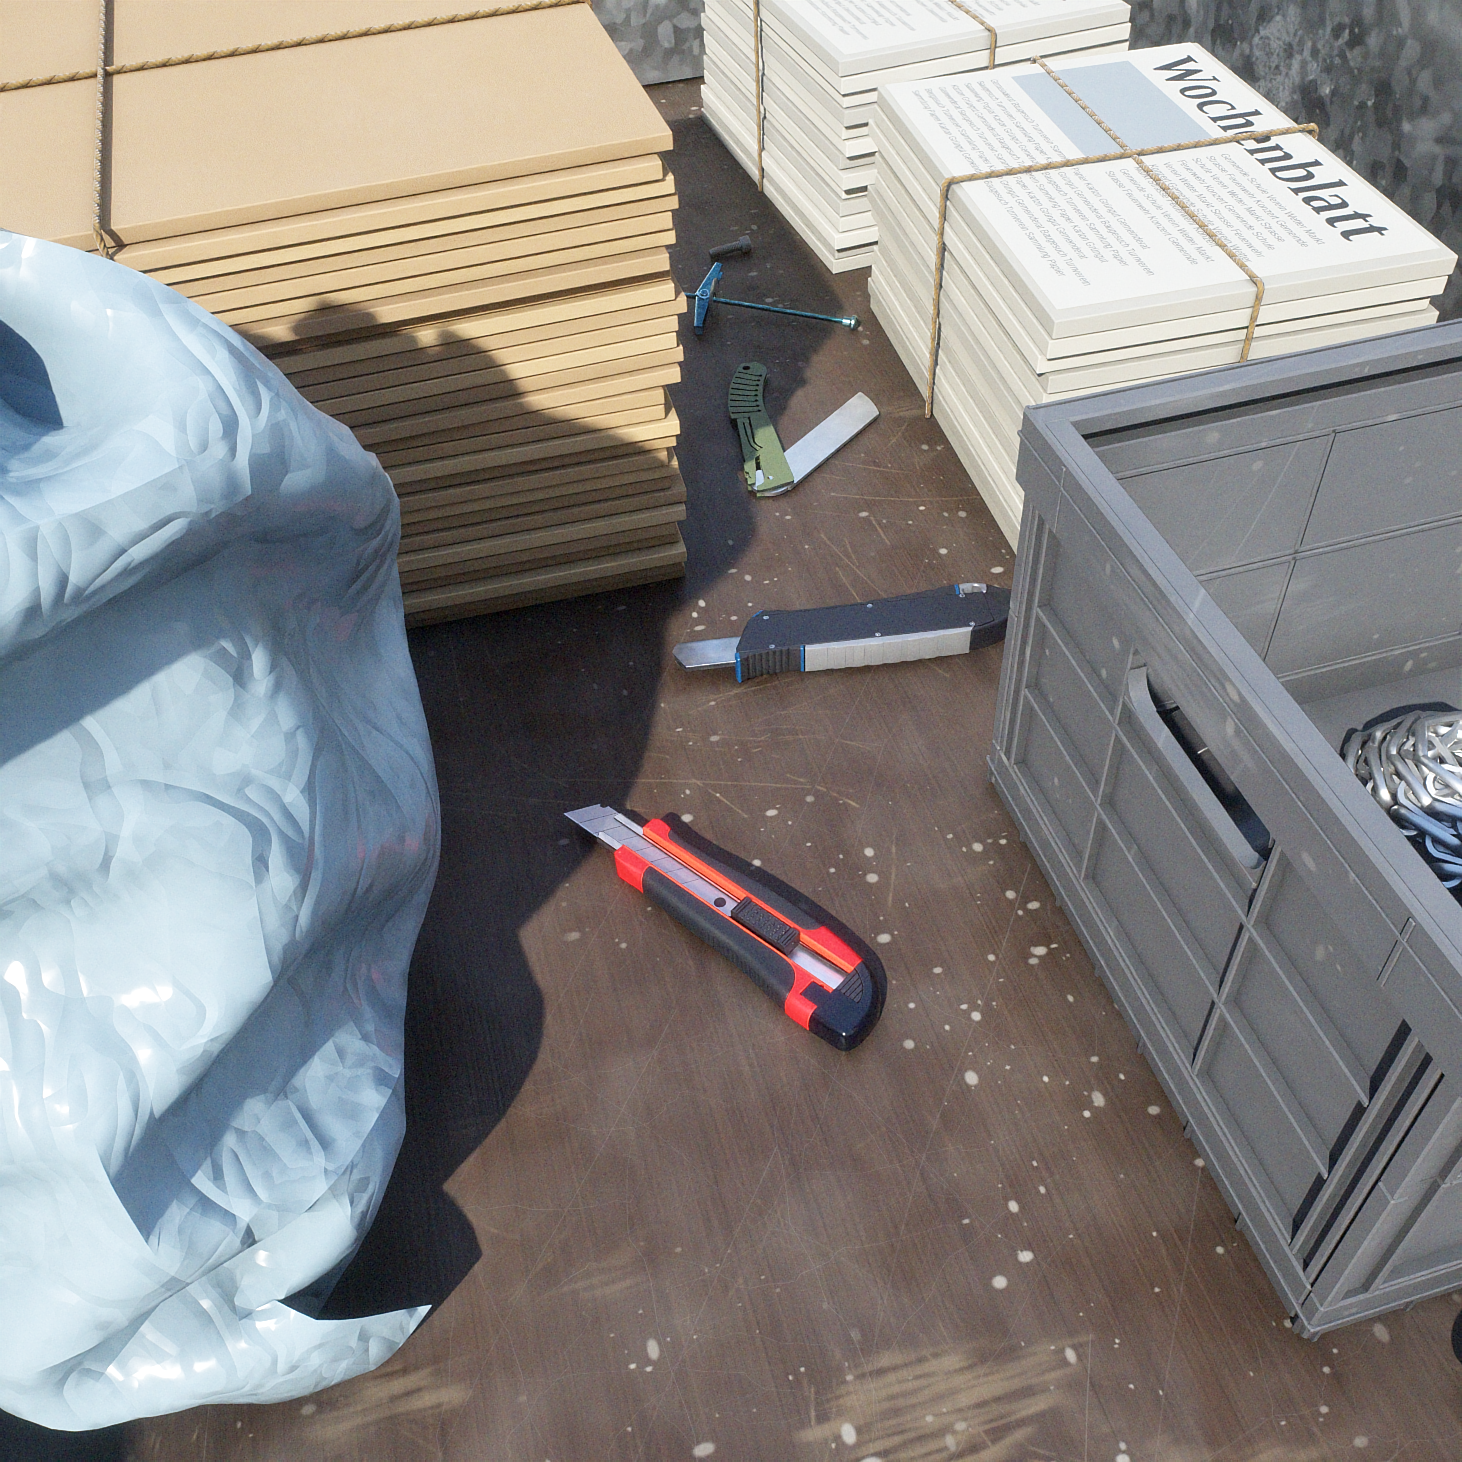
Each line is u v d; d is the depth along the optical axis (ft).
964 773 2.362
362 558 1.559
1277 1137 1.677
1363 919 1.342
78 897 1.304
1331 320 2.500
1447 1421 1.635
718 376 3.238
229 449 1.224
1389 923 1.298
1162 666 1.623
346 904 1.539
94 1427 1.536
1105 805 1.927
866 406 3.102
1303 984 1.534
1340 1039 1.485
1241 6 3.598
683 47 4.333
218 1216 1.442
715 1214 1.848
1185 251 2.487
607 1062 2.012
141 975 1.365
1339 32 3.269
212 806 1.352
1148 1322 1.728
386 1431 1.679
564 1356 1.731
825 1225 1.831
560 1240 1.833
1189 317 2.411
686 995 2.084
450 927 2.189
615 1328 1.751
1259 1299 1.741
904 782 2.354
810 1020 2.000
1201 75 3.003
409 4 2.589
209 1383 1.541
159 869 1.322
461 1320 1.767
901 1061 1.992
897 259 3.180
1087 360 2.444
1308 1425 1.639
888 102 2.990
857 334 3.337
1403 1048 1.347
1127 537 1.642
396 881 1.721
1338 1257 1.561
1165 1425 1.646
